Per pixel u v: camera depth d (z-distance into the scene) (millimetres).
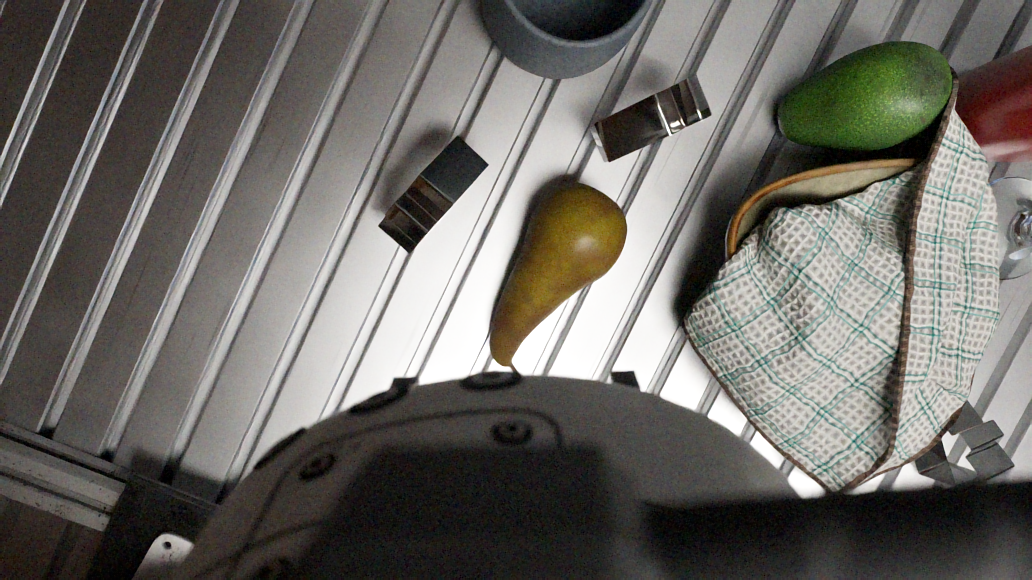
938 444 516
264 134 434
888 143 421
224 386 452
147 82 422
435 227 453
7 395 438
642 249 471
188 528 426
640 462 63
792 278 398
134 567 425
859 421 424
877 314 403
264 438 460
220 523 67
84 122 421
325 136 449
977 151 414
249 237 441
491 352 456
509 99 448
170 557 422
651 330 480
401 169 446
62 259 430
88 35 415
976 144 415
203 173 433
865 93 405
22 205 424
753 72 472
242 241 441
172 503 423
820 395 426
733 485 64
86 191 427
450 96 443
